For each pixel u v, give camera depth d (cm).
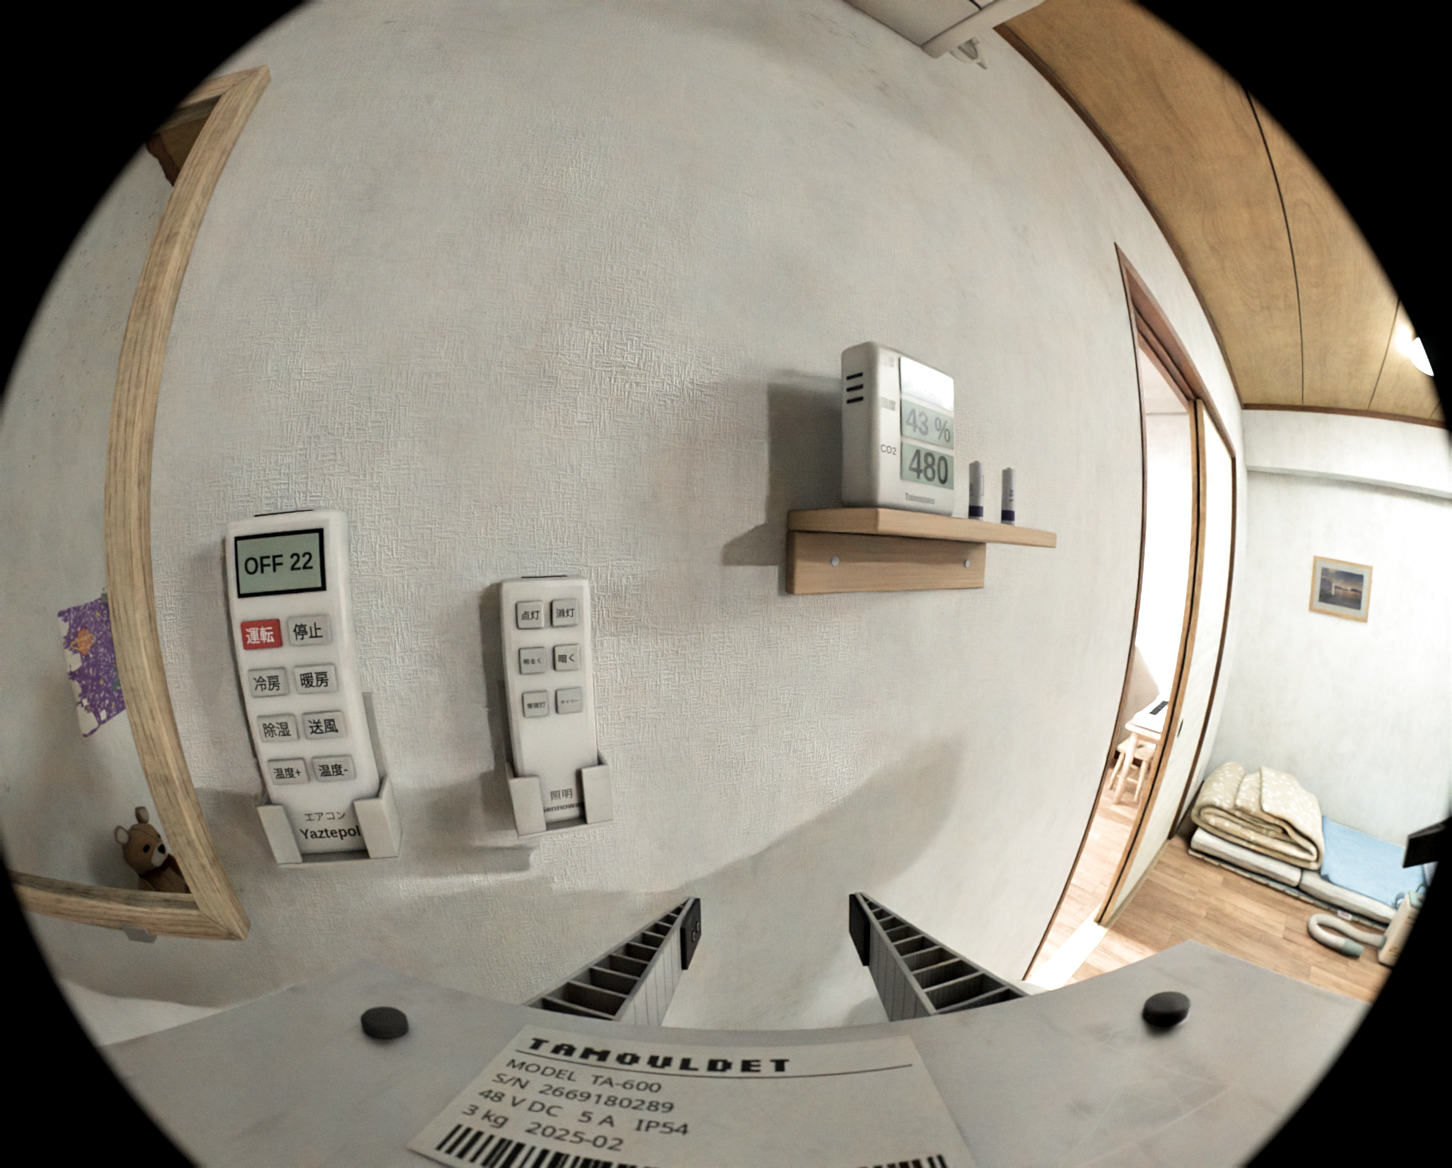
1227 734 202.8
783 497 29.6
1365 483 105.0
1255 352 109.9
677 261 23.7
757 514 29.0
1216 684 161.0
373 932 21.7
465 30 12.9
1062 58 35.4
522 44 15.0
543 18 14.6
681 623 28.0
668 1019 33.4
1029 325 40.2
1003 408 39.1
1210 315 102.5
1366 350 55.1
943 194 32.2
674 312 24.3
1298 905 96.3
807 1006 41.8
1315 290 53.2
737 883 33.5
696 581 28.0
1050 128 41.9
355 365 17.5
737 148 23.4
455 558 21.8
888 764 38.7
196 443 14.1
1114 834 194.3
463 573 22.1
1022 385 40.4
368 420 18.5
